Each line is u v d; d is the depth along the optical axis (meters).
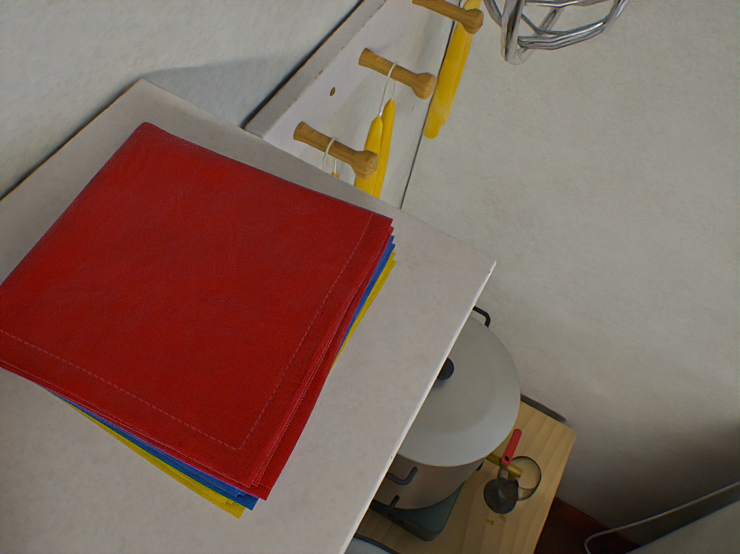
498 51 0.946
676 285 1.086
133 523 0.234
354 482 0.251
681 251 1.034
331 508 0.245
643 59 0.853
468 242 1.258
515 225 1.167
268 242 0.286
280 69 0.509
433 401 1.049
